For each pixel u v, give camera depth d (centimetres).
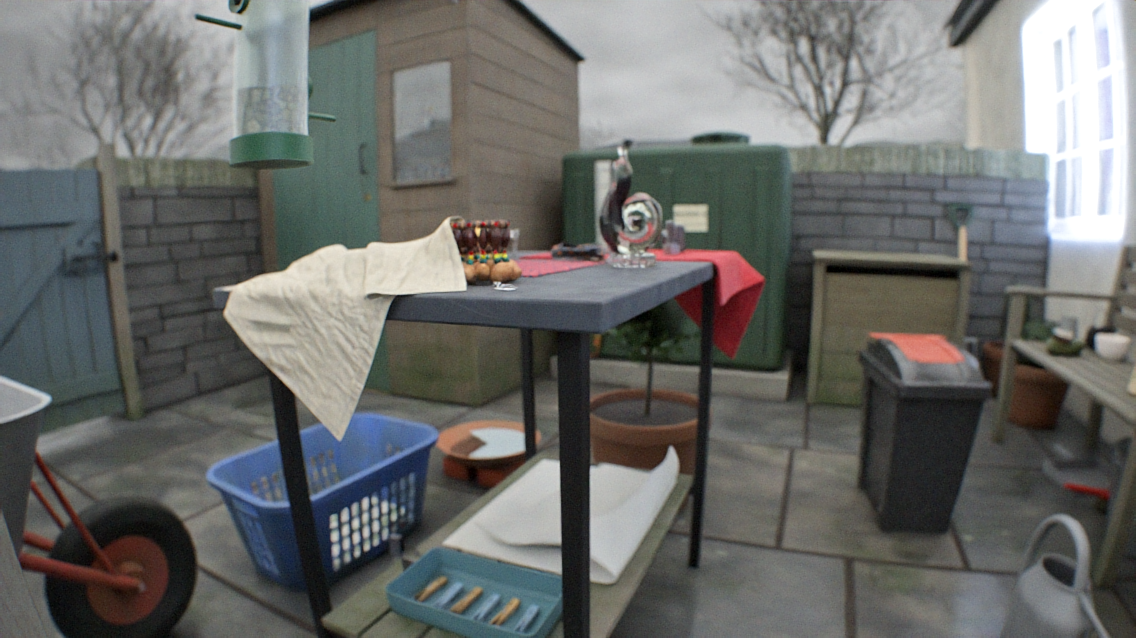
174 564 101.5
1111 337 151.5
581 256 102.8
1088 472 156.4
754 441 212.5
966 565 119.8
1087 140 216.0
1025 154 244.8
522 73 275.4
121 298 227.5
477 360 257.3
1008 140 305.6
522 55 273.8
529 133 287.1
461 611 82.4
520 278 67.7
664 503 118.2
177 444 209.0
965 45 383.0
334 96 266.4
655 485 111.8
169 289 259.3
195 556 106.0
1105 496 130.1
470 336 256.0
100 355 221.8
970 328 273.9
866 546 134.5
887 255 255.6
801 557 132.8
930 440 131.0
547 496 122.0
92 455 191.5
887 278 231.6
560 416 55.2
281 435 74.8
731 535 146.2
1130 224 165.9
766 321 262.0
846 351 244.6
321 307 59.0
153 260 249.6
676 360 285.0
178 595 101.1
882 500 141.3
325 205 280.6
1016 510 141.2
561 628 79.3
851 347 243.4
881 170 280.0
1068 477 155.3
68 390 206.1
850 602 113.1
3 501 54.5
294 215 292.0
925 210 273.9
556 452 208.4
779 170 247.1
